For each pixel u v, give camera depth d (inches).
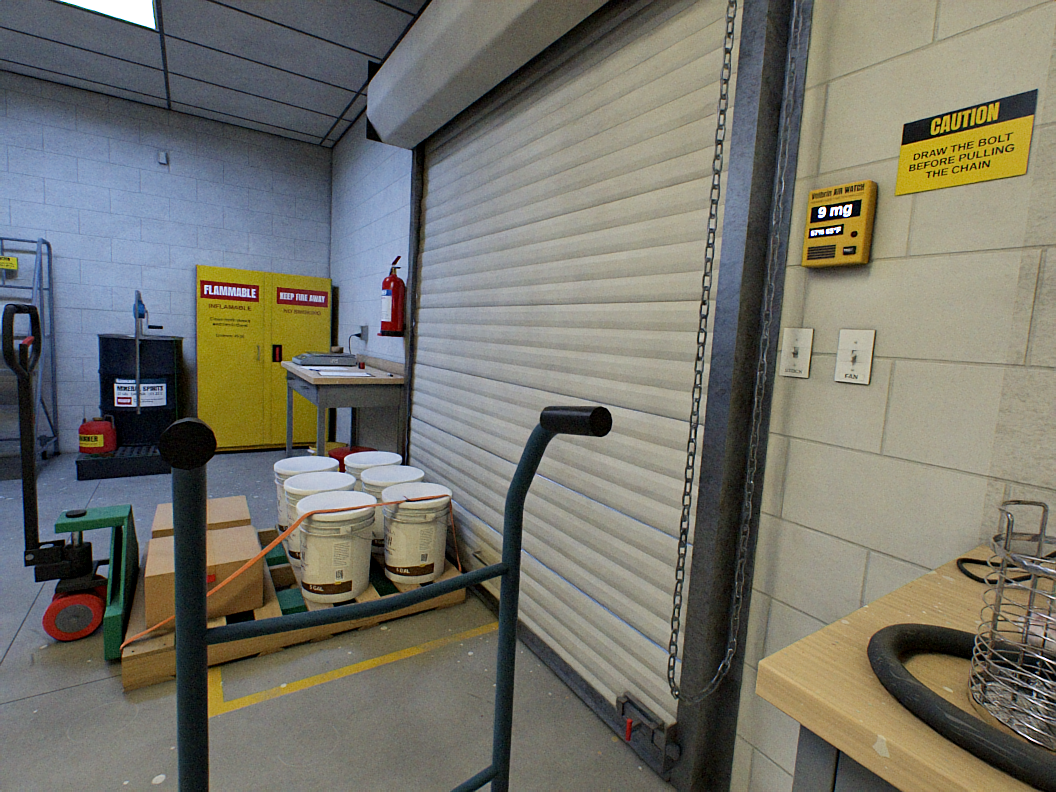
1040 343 34.08
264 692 66.49
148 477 150.33
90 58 141.36
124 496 133.71
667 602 57.89
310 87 151.61
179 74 147.91
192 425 13.06
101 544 105.52
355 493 88.81
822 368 45.98
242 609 76.09
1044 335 33.91
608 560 66.38
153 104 170.48
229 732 59.68
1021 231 34.82
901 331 40.82
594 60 70.50
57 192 161.21
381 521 97.57
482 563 89.74
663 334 59.21
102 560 80.98
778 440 49.49
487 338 94.16
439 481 111.02
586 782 55.91
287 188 196.64
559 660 74.03
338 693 67.15
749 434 51.81
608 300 67.46
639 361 62.38
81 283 166.93
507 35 71.87
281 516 102.16
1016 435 35.11
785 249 48.52
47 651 71.66
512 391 86.18
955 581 29.68
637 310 62.43
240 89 155.58
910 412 40.34
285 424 189.25
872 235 42.51
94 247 167.67
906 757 16.66
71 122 161.08
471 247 99.95
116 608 70.27
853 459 43.87
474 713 65.10
